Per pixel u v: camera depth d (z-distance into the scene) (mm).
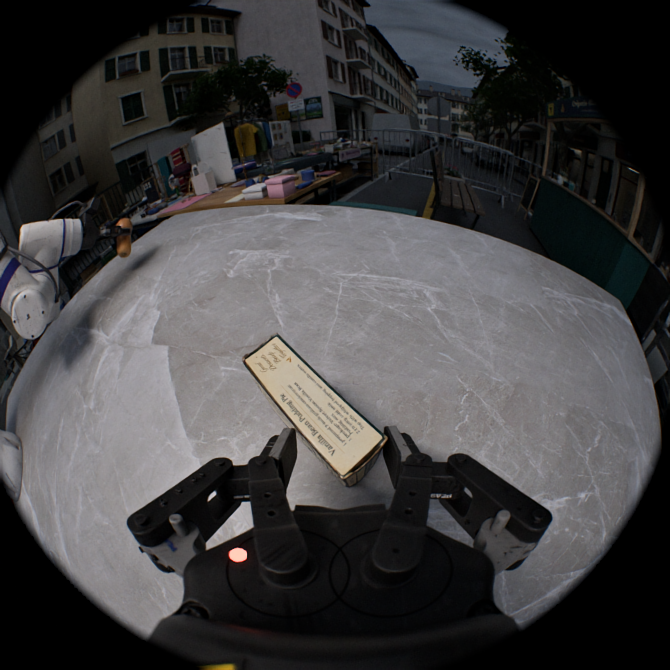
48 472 125
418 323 282
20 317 134
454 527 127
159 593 73
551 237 1634
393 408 213
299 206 639
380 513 58
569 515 82
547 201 1617
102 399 237
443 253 394
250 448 197
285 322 305
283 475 98
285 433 123
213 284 391
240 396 237
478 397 205
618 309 245
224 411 225
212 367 266
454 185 1998
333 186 2571
